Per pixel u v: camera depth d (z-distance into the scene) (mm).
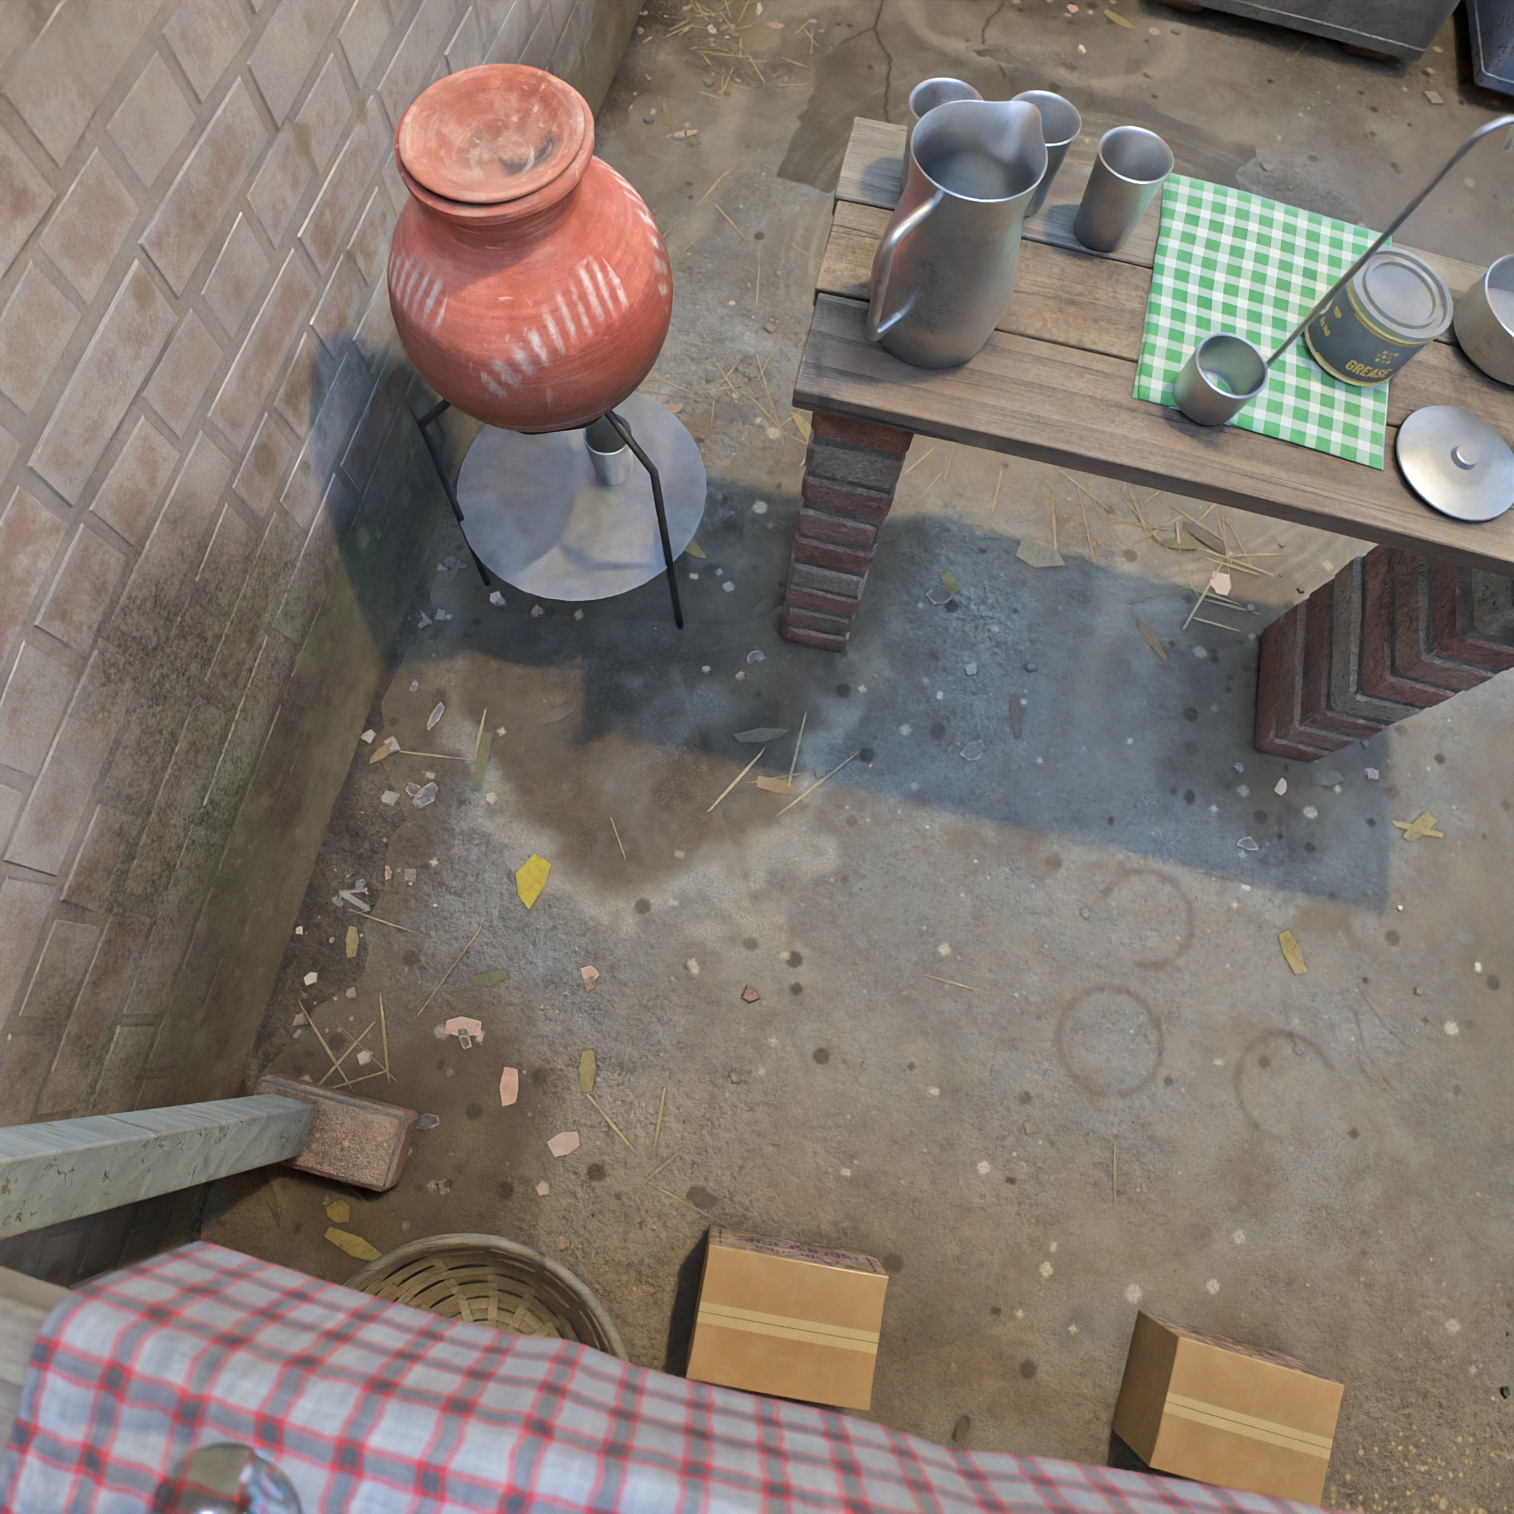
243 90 888
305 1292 496
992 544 1636
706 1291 1190
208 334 938
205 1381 393
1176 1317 1309
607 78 1882
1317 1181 1363
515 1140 1355
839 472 1073
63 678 856
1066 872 1483
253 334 1010
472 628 1569
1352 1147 1377
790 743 1528
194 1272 476
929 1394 1276
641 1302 1300
